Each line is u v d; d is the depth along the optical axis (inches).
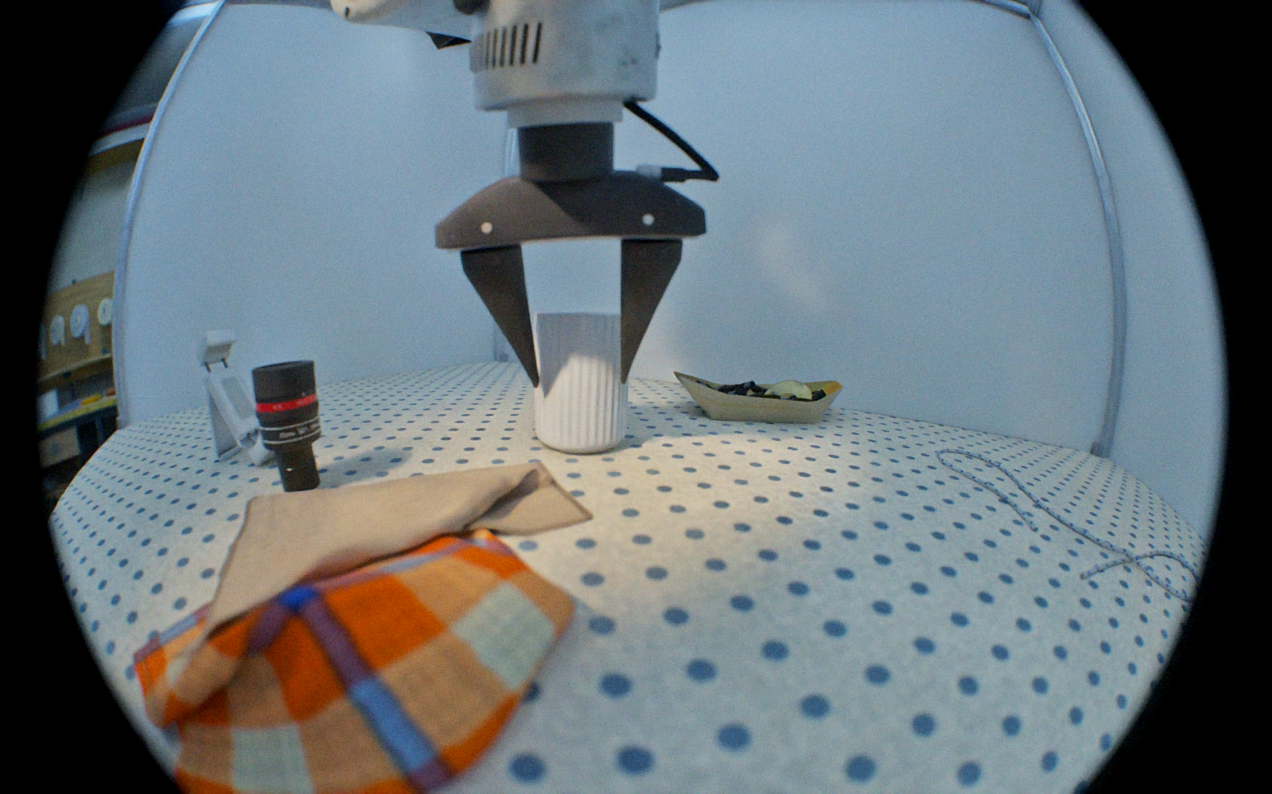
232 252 13.31
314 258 19.17
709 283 23.54
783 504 8.69
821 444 13.43
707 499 9.02
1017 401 13.59
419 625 3.22
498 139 30.11
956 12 7.71
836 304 19.39
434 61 21.21
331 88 14.93
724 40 18.66
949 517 7.18
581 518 7.80
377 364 25.43
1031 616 3.09
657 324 26.13
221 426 7.56
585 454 11.84
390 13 3.53
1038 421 12.73
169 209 7.34
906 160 14.94
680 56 20.79
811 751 2.51
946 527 6.75
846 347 19.48
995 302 13.71
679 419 16.55
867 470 10.71
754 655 4.18
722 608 5.20
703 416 17.23
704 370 24.75
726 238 22.34
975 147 11.90
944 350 16.12
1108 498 5.23
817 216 18.93
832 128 16.92
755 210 20.94
